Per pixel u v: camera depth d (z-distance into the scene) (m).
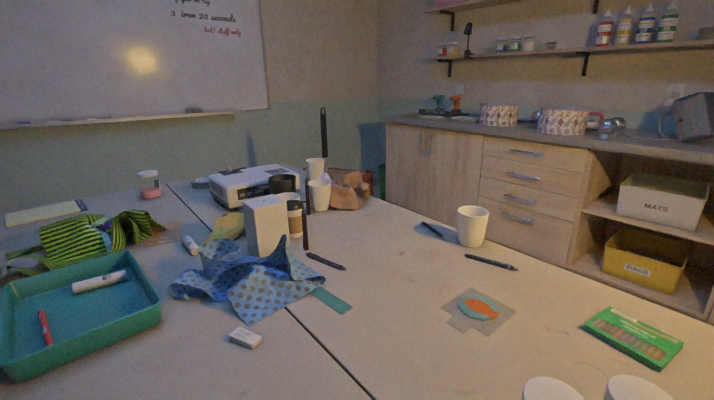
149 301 0.729
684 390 0.523
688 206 1.563
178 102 2.473
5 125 1.904
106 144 2.271
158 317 0.663
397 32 3.290
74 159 2.183
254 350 0.604
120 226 0.968
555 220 1.950
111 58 2.174
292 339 0.629
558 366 0.568
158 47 2.320
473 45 2.720
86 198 1.376
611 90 2.091
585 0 2.097
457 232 1.059
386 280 0.811
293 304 0.726
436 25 2.942
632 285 1.768
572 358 0.584
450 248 0.961
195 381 0.543
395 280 0.810
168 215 1.202
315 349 0.606
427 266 0.870
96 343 0.597
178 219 1.167
